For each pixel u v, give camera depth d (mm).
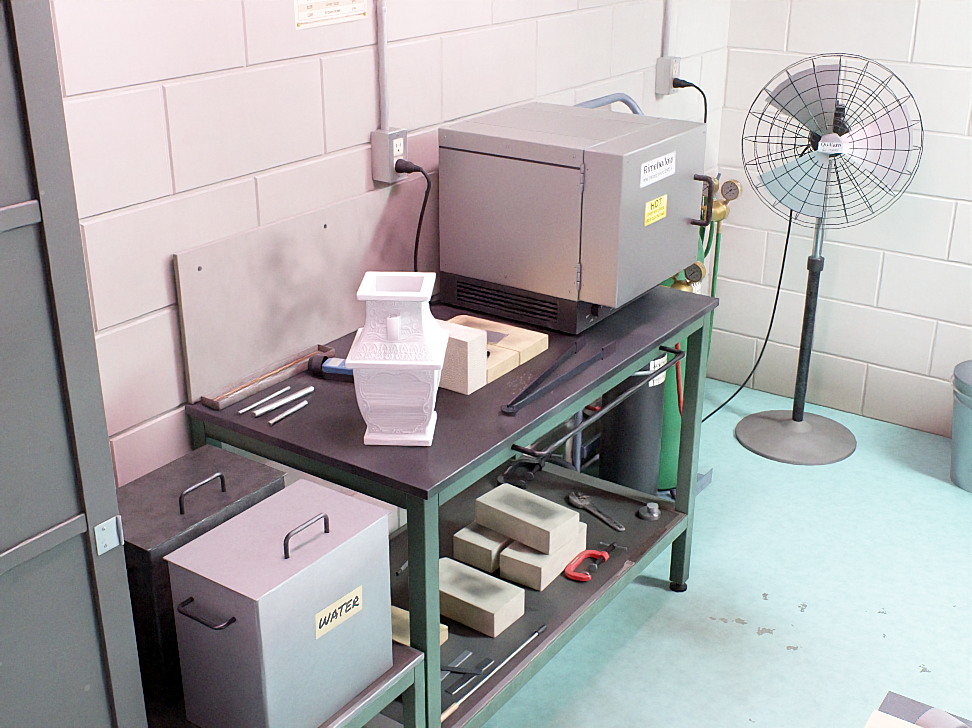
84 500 1519
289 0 2238
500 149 2515
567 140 2471
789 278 4101
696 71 3803
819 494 3594
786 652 2863
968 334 3807
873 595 3092
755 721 2629
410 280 2066
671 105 3707
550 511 2761
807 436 3874
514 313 2635
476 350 2267
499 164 2528
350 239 2512
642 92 3530
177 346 2198
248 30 2169
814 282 3719
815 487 3635
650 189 2483
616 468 3337
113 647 1619
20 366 1402
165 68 2031
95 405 1499
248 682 1743
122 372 2103
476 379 2290
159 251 2111
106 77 1935
